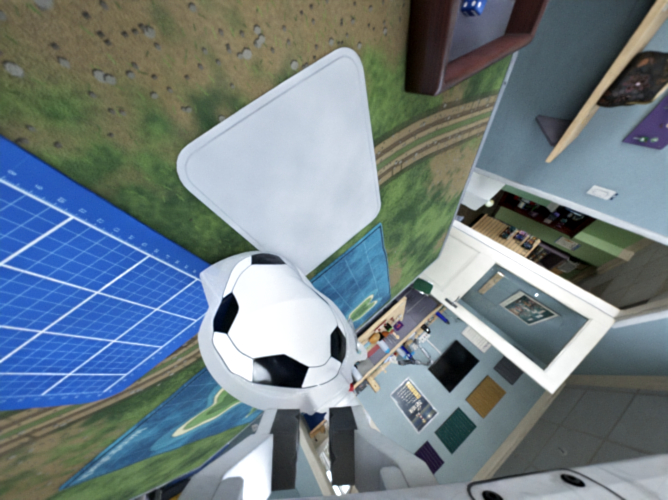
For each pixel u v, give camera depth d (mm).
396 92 207
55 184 105
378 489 55
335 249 319
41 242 115
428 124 269
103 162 113
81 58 88
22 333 135
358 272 423
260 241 219
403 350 3240
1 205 97
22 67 81
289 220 226
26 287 122
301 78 147
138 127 113
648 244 3651
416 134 267
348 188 251
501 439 2585
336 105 176
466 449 2624
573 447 1883
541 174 1483
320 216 252
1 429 168
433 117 266
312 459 2977
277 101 147
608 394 2029
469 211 4080
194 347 261
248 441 60
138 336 196
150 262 161
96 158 110
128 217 134
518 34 225
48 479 244
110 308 163
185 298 203
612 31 884
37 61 82
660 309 1394
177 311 207
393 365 3407
